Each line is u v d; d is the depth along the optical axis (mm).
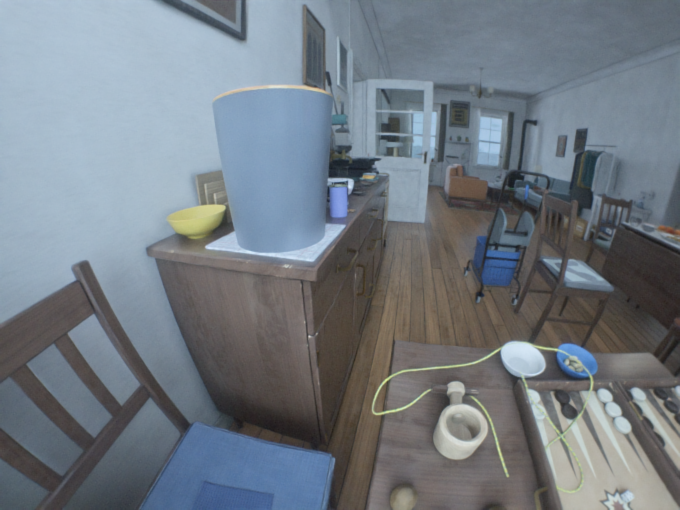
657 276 1020
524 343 468
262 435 905
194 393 734
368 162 1517
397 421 369
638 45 1785
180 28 483
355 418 1004
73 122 316
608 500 183
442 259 2547
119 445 432
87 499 318
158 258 571
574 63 2914
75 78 293
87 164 366
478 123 6753
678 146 1721
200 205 711
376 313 1731
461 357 495
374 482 277
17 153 235
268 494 374
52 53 239
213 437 477
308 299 498
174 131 576
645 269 1123
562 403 340
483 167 7169
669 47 1514
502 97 6140
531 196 4663
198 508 325
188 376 711
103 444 291
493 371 449
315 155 449
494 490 245
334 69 1788
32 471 175
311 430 725
